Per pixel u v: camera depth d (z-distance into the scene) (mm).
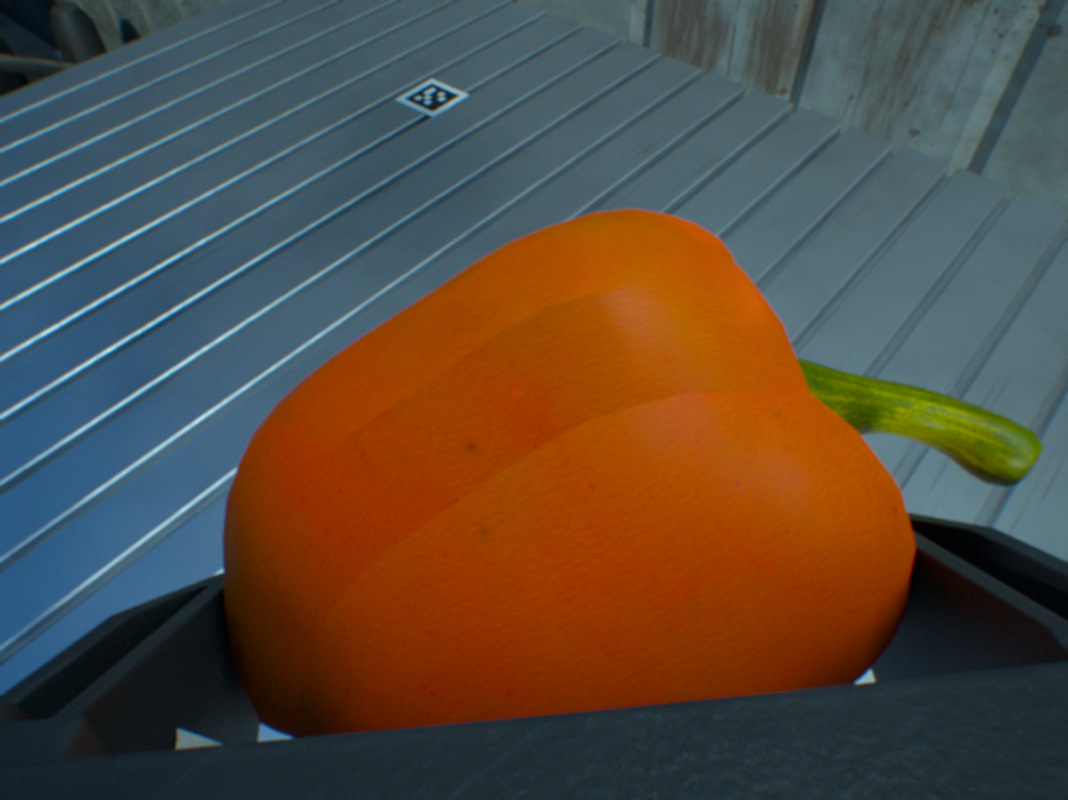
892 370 573
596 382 79
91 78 855
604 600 74
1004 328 616
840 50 893
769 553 75
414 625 77
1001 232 673
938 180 731
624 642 74
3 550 483
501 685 75
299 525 80
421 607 77
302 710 86
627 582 74
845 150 753
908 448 528
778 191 732
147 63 874
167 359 585
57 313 618
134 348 593
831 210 705
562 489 77
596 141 766
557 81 850
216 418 560
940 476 513
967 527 90
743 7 941
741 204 700
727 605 74
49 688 84
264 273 646
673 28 1024
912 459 537
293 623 83
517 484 78
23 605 460
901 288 629
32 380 573
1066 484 508
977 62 803
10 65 1733
